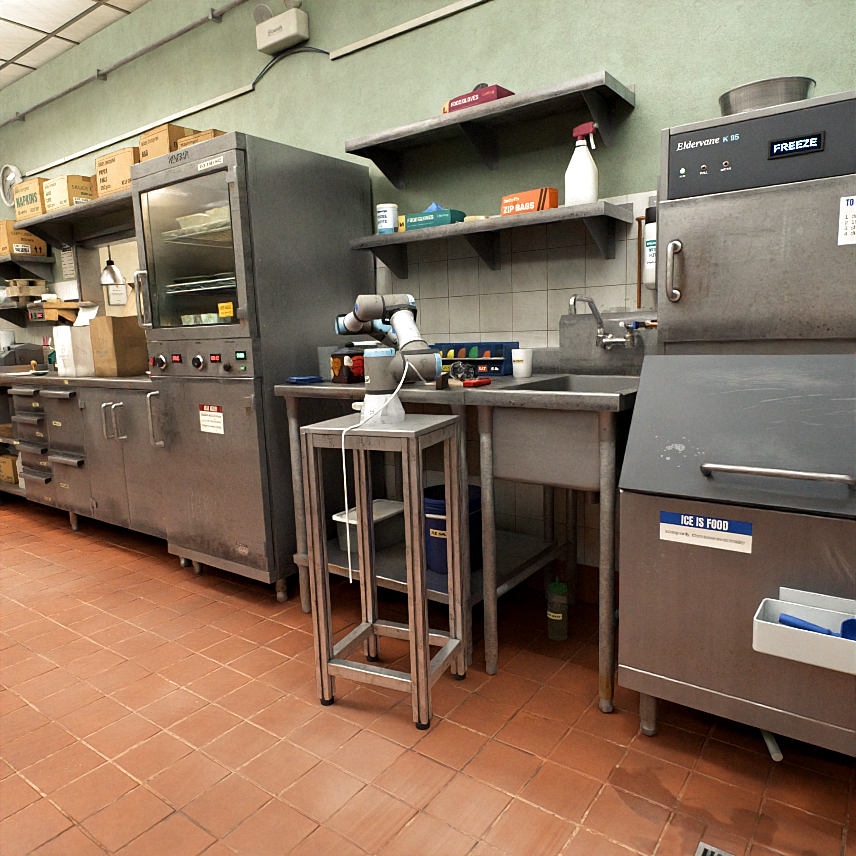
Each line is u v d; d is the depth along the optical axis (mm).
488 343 2572
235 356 2446
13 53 4202
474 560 2240
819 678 1389
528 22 2344
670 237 1622
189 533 2802
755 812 1428
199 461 2679
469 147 2559
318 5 2908
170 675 2098
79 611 2622
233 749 1711
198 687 2022
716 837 1363
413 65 2658
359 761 1646
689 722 1756
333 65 2907
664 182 1632
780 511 1388
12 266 4993
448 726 1777
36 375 3701
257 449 2445
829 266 1433
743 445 1449
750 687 1477
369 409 1789
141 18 3684
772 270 1500
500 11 2402
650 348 2200
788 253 1477
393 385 1801
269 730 1789
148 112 3771
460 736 1732
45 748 1743
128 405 3035
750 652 1466
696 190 1591
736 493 1418
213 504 2664
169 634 2391
